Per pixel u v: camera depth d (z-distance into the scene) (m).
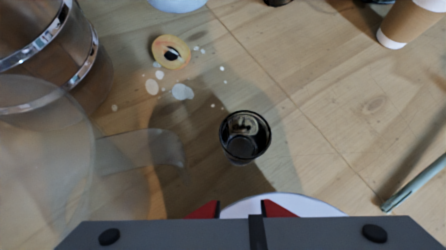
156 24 0.343
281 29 0.348
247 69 0.315
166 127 0.275
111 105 0.284
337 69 0.321
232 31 0.343
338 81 0.313
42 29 0.174
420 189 0.256
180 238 0.068
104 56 0.263
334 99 0.301
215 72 0.311
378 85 0.313
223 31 0.342
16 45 0.164
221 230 0.070
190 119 0.281
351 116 0.291
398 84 0.315
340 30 0.352
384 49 0.340
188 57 0.290
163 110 0.284
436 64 0.332
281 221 0.073
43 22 0.173
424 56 0.337
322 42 0.341
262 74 0.313
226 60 0.320
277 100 0.297
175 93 0.295
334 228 0.068
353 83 0.312
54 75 0.201
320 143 0.274
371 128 0.285
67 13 0.192
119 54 0.317
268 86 0.305
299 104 0.295
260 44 0.335
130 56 0.317
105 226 0.076
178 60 0.291
